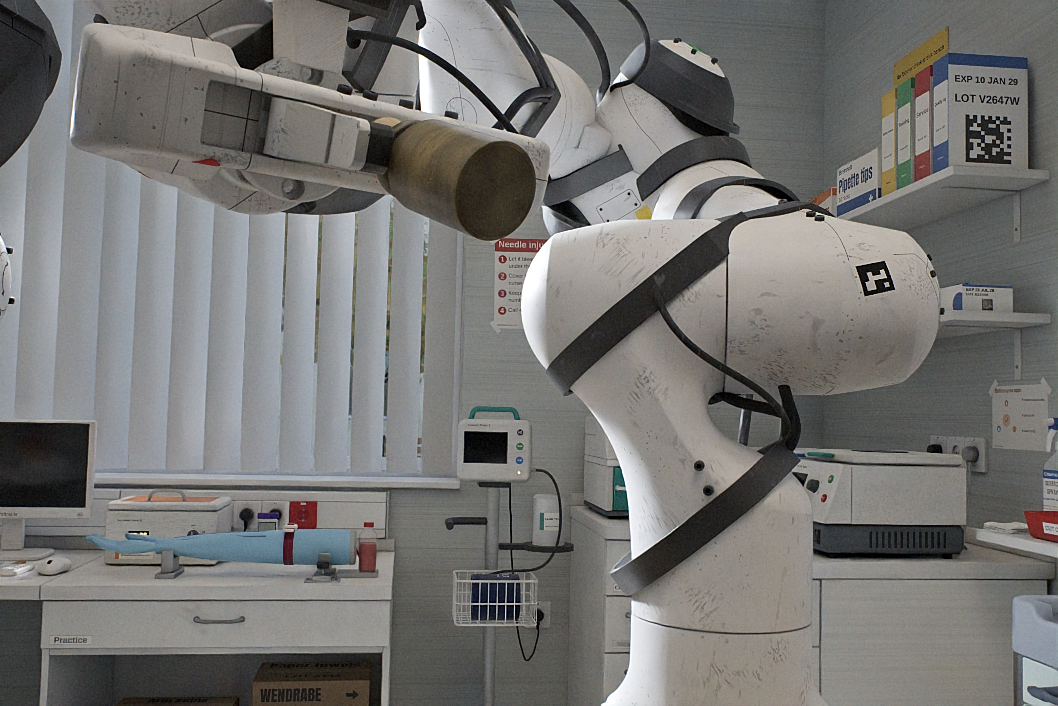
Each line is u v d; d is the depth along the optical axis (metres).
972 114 2.274
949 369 2.624
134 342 3.168
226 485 3.124
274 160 0.377
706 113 0.854
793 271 0.582
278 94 0.371
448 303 3.353
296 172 0.384
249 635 2.521
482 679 2.894
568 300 0.604
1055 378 2.196
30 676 3.046
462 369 3.296
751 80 3.447
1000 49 2.441
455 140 0.334
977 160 2.269
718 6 3.448
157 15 0.435
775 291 0.581
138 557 2.776
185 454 3.200
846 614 2.109
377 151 0.351
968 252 2.552
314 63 0.433
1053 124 2.230
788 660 0.580
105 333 3.166
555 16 3.373
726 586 0.574
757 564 0.575
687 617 0.580
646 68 0.862
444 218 0.338
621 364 0.596
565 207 0.915
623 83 0.869
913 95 2.443
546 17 3.369
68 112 3.186
